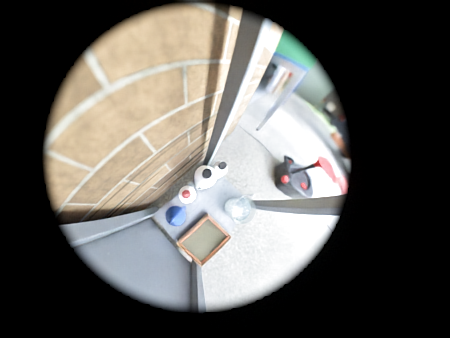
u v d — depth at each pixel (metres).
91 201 0.123
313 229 0.369
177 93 0.138
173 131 0.211
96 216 0.158
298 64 0.231
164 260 0.217
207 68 0.131
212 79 0.163
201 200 0.446
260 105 1.165
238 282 0.274
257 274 0.287
